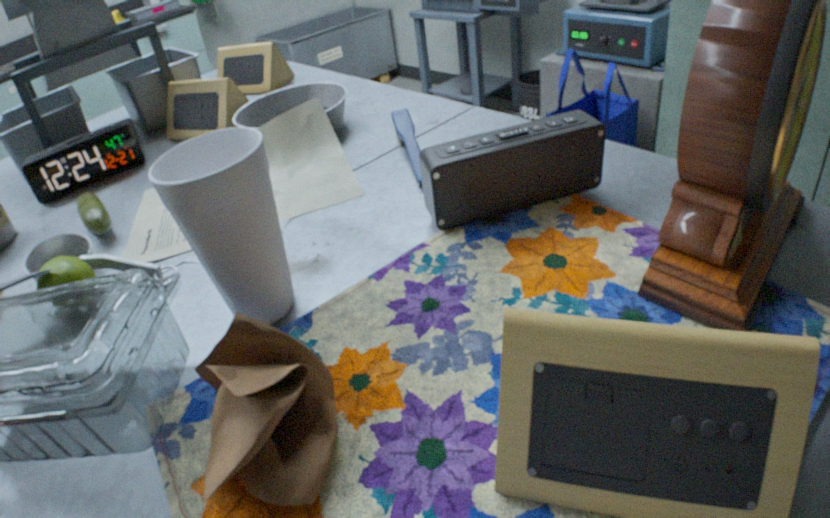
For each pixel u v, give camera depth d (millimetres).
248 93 987
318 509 264
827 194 1406
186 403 340
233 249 347
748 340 203
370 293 410
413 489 267
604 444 227
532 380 238
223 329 407
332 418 296
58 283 421
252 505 271
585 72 2055
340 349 363
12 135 727
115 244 561
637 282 370
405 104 791
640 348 219
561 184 473
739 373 204
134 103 856
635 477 223
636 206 461
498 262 416
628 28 1880
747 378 203
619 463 226
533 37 2761
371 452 290
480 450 279
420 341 357
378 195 556
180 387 360
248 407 275
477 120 690
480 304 377
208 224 330
